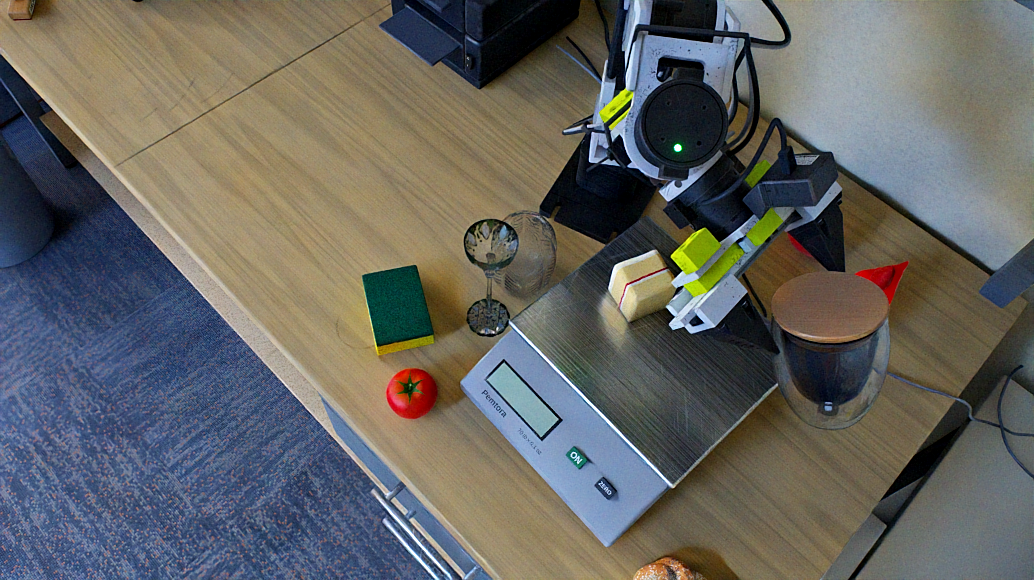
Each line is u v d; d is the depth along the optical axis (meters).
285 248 1.022
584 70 1.210
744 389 0.876
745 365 0.891
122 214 2.099
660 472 0.824
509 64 1.184
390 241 1.036
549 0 1.155
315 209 1.055
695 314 0.610
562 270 1.028
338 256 1.020
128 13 1.217
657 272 0.881
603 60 1.223
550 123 1.153
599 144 0.974
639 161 0.591
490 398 0.900
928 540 1.018
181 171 1.074
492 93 1.176
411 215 1.058
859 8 0.985
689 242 0.606
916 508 1.039
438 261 1.024
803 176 0.560
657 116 0.539
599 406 0.857
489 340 0.971
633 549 0.855
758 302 1.016
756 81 0.588
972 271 1.062
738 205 0.618
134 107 1.125
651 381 0.875
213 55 1.183
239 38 1.204
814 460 0.917
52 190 2.125
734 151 0.637
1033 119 0.914
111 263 2.023
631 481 0.839
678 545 0.860
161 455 1.783
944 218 1.085
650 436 0.843
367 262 1.018
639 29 0.572
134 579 1.651
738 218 0.619
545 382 0.887
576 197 1.075
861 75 1.041
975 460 1.077
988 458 1.079
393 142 1.119
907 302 1.032
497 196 1.082
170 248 1.825
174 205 1.046
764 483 0.900
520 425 0.884
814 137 1.162
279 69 1.178
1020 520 1.038
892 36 0.976
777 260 1.054
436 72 1.191
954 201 1.057
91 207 2.104
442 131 1.134
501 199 1.080
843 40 1.028
